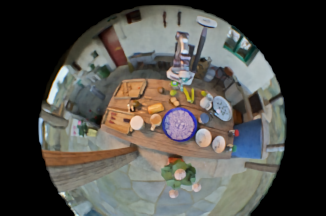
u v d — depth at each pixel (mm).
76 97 2160
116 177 1220
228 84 1238
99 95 1465
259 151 174
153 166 696
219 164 642
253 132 283
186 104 644
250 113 599
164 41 868
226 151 527
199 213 807
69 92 2258
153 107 609
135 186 1172
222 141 518
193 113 623
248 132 353
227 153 521
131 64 1590
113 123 631
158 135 601
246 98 660
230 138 549
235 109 1185
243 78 829
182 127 591
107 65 1572
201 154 547
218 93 1519
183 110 617
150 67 1691
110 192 1098
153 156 719
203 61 1043
